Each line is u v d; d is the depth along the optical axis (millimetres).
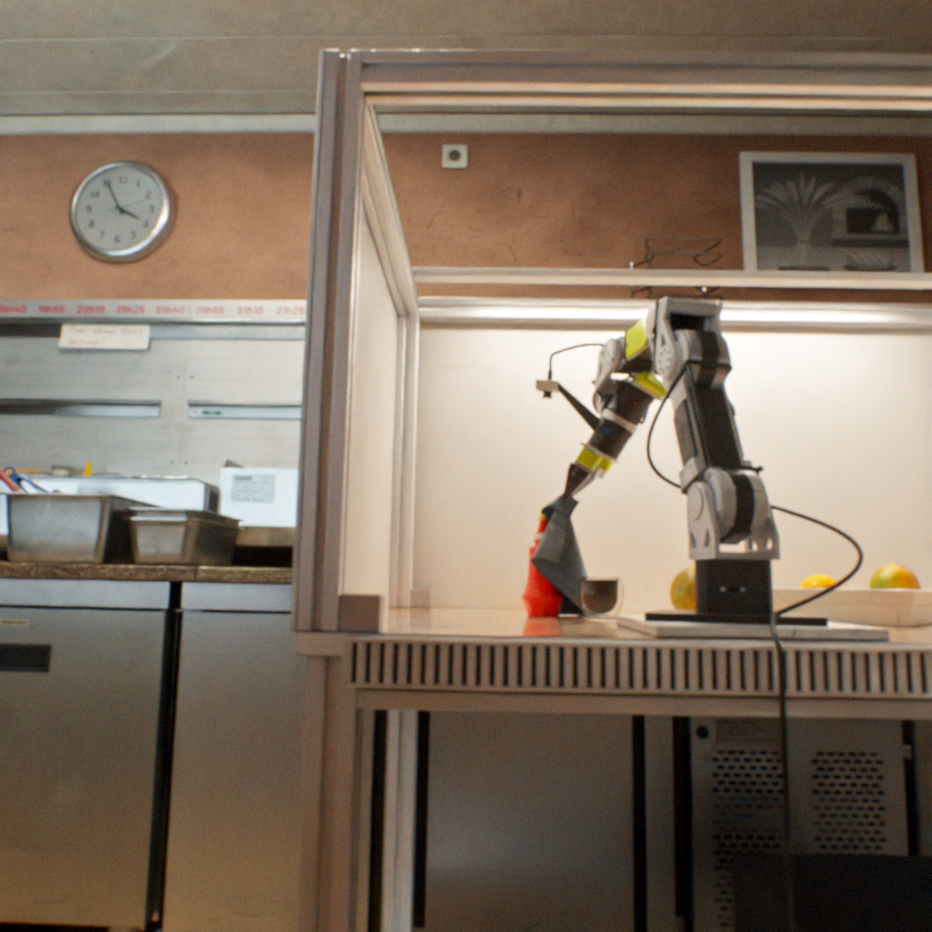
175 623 1654
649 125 2569
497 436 1550
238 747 1555
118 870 1525
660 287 2507
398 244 1220
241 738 1557
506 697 736
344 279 791
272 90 2474
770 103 843
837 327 1565
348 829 721
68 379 2511
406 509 1493
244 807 1537
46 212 2602
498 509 1529
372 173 1008
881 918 999
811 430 1538
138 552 1639
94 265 2569
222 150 2618
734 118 2555
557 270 1440
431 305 1558
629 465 1536
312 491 759
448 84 823
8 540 1653
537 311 1545
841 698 729
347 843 719
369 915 1517
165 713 1603
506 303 1549
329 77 825
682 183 2559
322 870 727
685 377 942
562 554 1187
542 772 1533
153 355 2515
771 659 699
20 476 1770
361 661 705
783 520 1513
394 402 1517
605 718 1545
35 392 2507
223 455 2460
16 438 2486
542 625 922
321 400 773
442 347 1580
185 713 1567
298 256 2555
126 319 2507
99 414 2480
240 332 2509
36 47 2278
